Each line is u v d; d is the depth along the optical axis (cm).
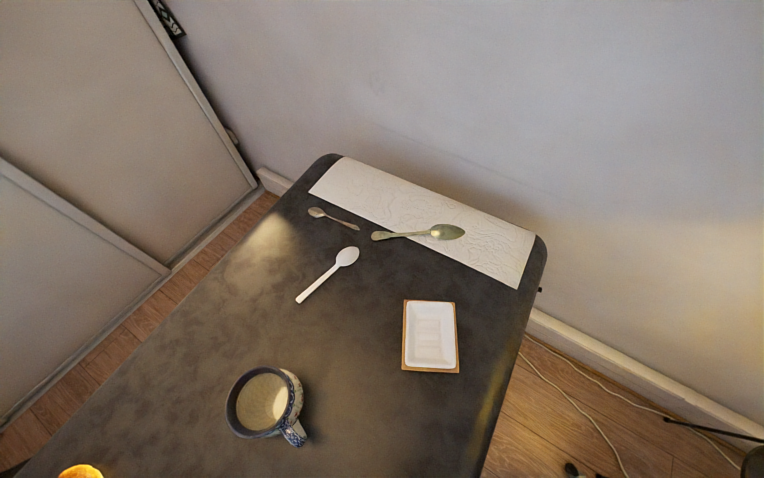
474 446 48.2
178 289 139.9
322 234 68.7
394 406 50.2
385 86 76.3
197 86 119.8
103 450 47.4
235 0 82.2
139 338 128.1
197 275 143.6
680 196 57.7
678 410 107.1
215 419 49.4
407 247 66.6
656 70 46.0
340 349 55.1
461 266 63.9
